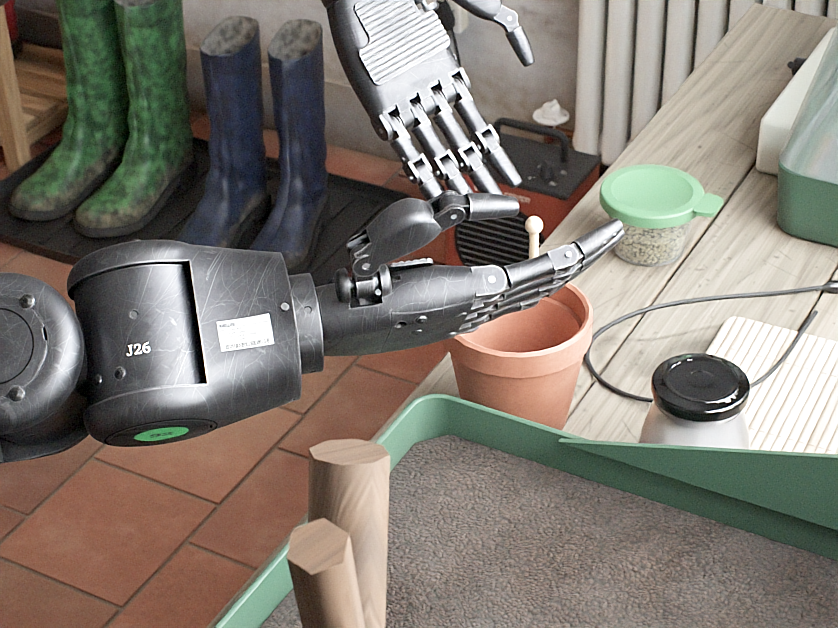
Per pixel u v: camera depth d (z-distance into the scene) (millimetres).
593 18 2647
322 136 2855
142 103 2922
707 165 1416
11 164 3127
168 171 3015
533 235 1150
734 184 1390
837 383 1160
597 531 986
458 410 1050
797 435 1115
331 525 450
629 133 2767
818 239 1306
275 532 2312
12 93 3044
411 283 872
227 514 2344
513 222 2611
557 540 982
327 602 453
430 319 879
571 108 2902
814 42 1603
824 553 962
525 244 2623
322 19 3070
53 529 2326
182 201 3033
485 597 939
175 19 2893
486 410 1039
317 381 2592
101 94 2991
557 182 2571
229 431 2496
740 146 1441
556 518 997
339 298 867
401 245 846
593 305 1250
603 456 1010
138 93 2916
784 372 1172
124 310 852
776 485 945
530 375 1058
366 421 2508
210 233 2846
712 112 1493
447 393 1167
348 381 2590
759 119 1480
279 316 861
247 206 2922
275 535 2307
